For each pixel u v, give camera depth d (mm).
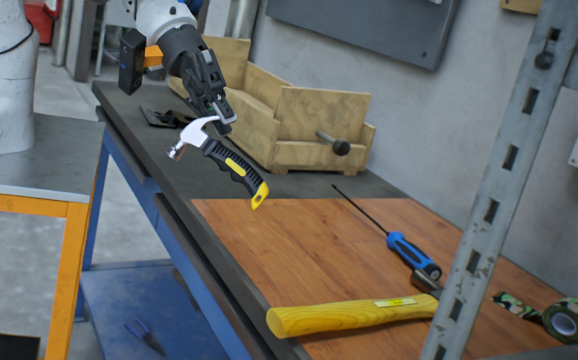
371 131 1284
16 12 937
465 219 1143
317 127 1256
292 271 835
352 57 1495
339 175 1286
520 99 447
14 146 1009
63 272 931
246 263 832
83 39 4742
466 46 1171
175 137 1331
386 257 935
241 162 738
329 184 1218
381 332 729
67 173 964
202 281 967
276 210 1033
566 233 957
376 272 880
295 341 681
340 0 1499
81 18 4776
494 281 922
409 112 1300
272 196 1094
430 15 1216
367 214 1048
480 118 1128
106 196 2797
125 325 1608
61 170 972
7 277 2035
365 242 975
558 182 975
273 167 1209
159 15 807
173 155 761
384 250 959
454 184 1173
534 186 1014
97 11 5253
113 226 2520
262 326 733
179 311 1725
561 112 979
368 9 1396
